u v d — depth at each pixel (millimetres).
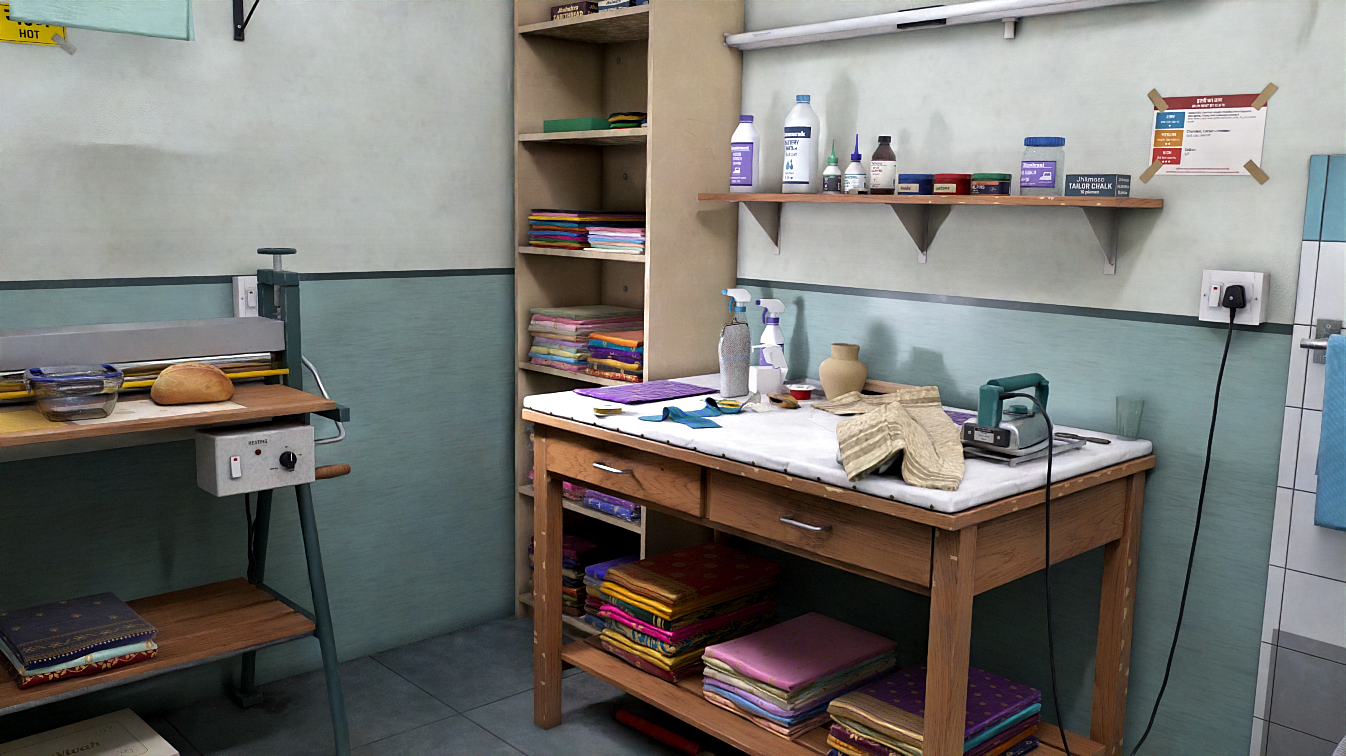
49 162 2458
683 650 2579
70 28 2454
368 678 2997
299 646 3005
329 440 2366
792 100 2879
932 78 2569
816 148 2721
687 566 2738
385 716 2778
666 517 3010
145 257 2618
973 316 2544
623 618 2656
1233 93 2095
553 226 3161
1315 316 2019
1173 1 2160
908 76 2616
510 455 3400
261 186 2783
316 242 2898
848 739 2172
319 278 2915
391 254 3047
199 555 2791
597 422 2412
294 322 2458
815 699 2356
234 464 2171
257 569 2713
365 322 3019
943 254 2588
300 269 2877
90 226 2530
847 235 2787
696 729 2744
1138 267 2256
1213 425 2093
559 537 2676
